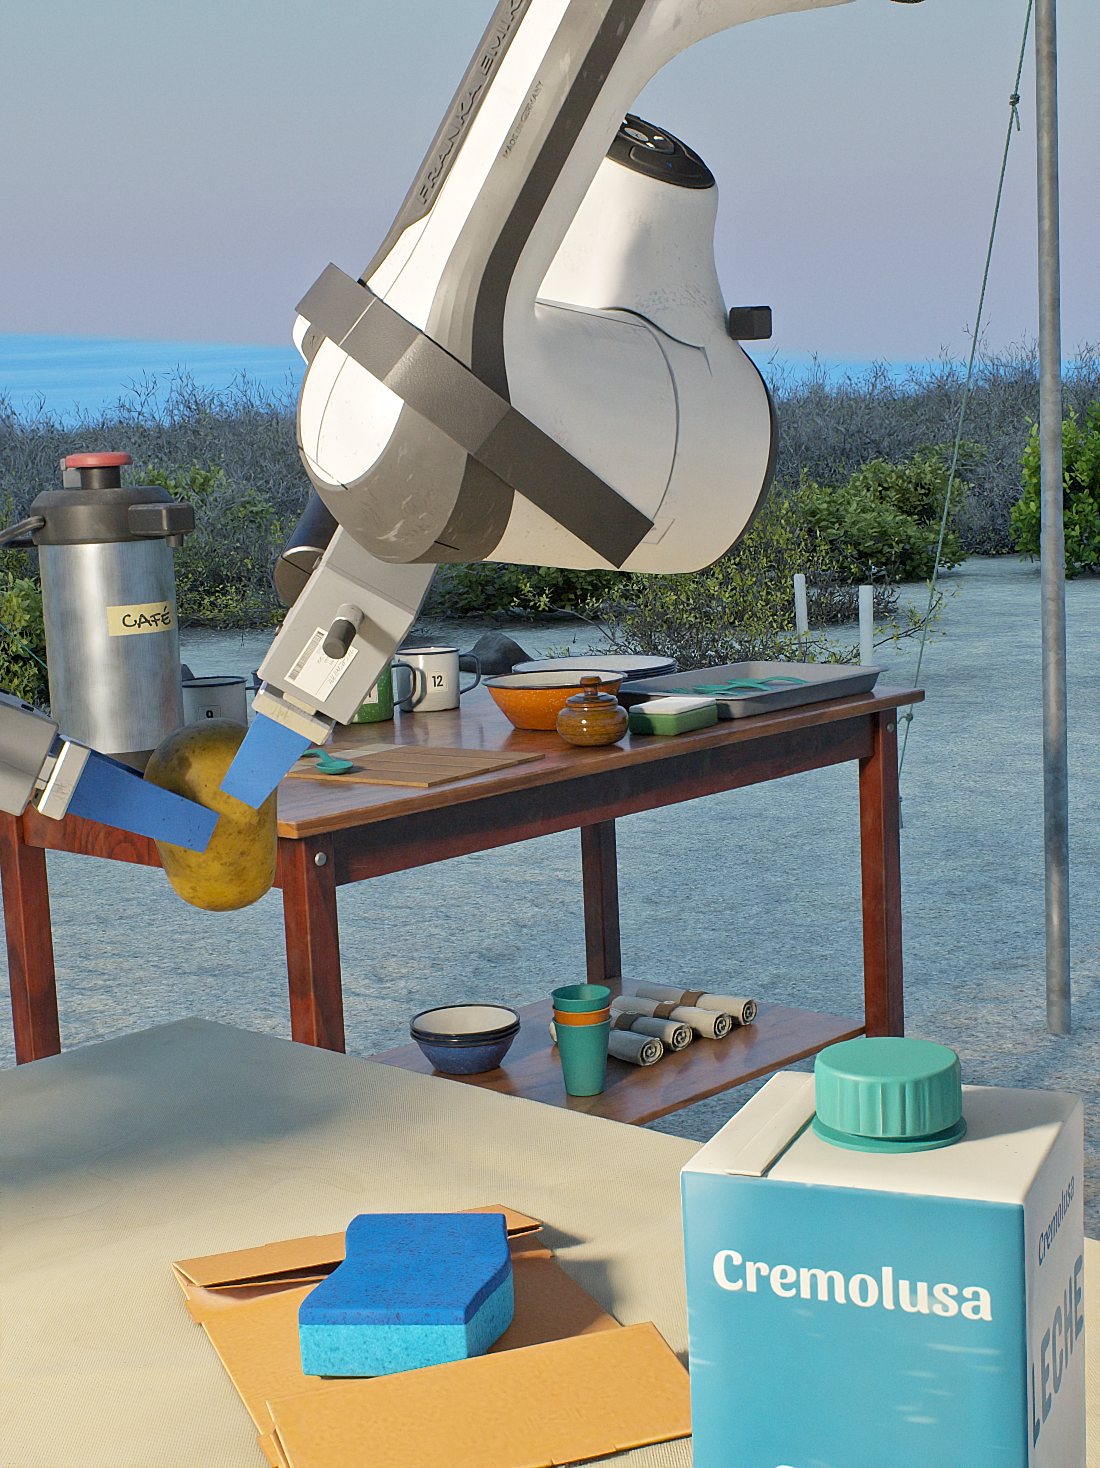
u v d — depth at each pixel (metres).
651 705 2.520
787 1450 0.437
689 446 0.753
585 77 0.671
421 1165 1.040
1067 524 13.998
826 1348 0.431
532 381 0.709
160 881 5.386
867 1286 0.425
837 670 2.872
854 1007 3.931
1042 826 5.579
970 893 4.830
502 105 0.688
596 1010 2.612
